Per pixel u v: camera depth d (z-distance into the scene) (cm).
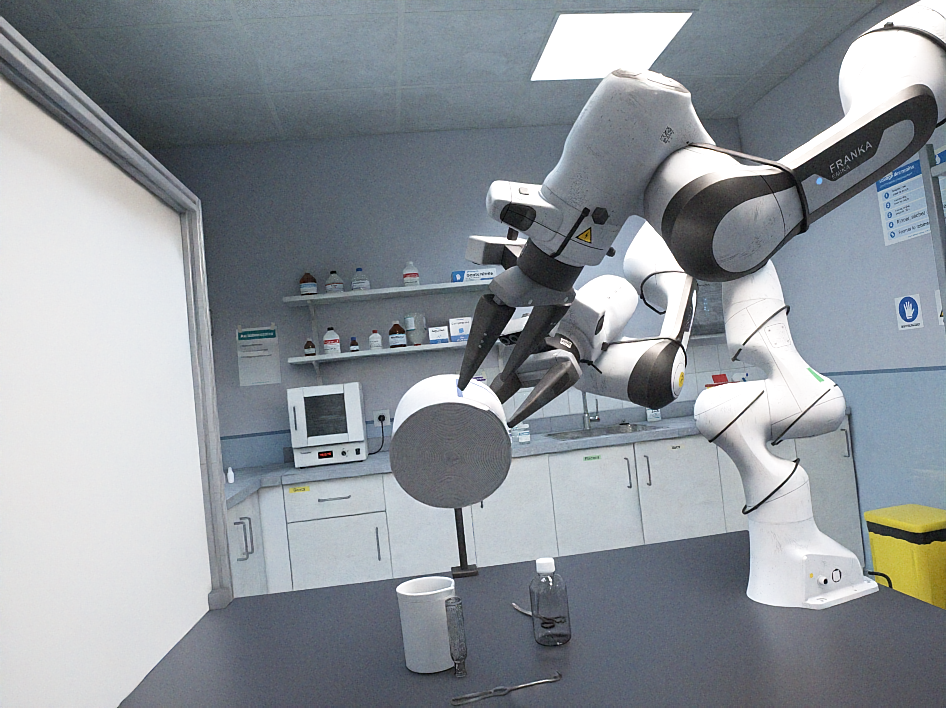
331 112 323.6
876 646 91.6
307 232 349.0
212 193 343.9
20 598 77.7
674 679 89.8
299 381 343.5
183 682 105.5
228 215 344.2
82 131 104.3
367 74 289.1
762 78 333.6
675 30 276.0
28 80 88.0
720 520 302.1
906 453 279.9
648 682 89.8
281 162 349.6
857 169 54.8
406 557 282.8
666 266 107.1
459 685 95.4
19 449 81.2
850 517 310.7
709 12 264.8
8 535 76.9
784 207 54.2
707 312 361.1
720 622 107.9
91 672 92.0
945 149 243.9
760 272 120.1
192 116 309.5
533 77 307.8
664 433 299.2
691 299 103.5
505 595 135.0
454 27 258.2
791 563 111.3
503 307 65.3
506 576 148.5
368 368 348.5
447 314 355.8
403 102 321.5
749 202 53.3
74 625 89.2
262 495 276.8
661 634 105.9
